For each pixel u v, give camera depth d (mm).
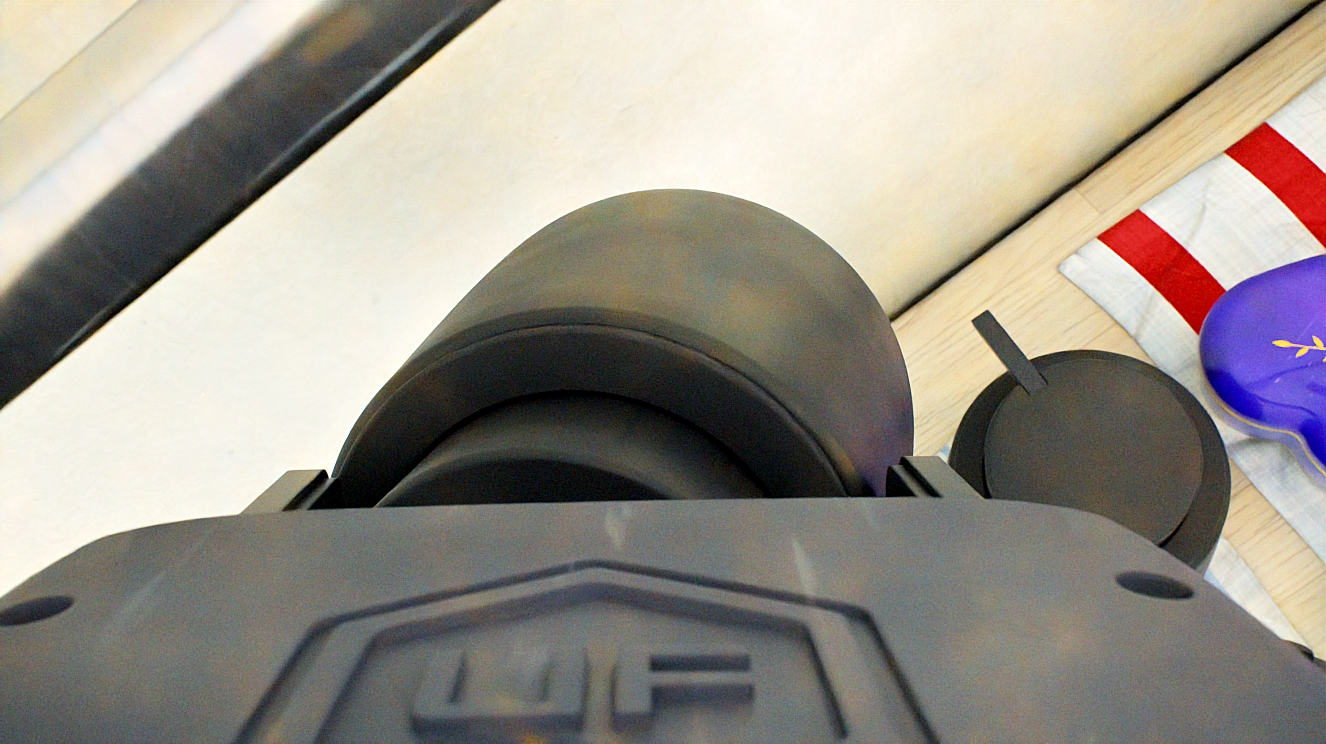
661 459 152
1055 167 512
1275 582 467
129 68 81
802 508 106
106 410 288
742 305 183
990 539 97
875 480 177
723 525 101
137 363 281
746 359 166
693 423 166
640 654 74
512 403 171
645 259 191
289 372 318
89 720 69
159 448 313
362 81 84
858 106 373
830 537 97
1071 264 521
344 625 80
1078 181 542
